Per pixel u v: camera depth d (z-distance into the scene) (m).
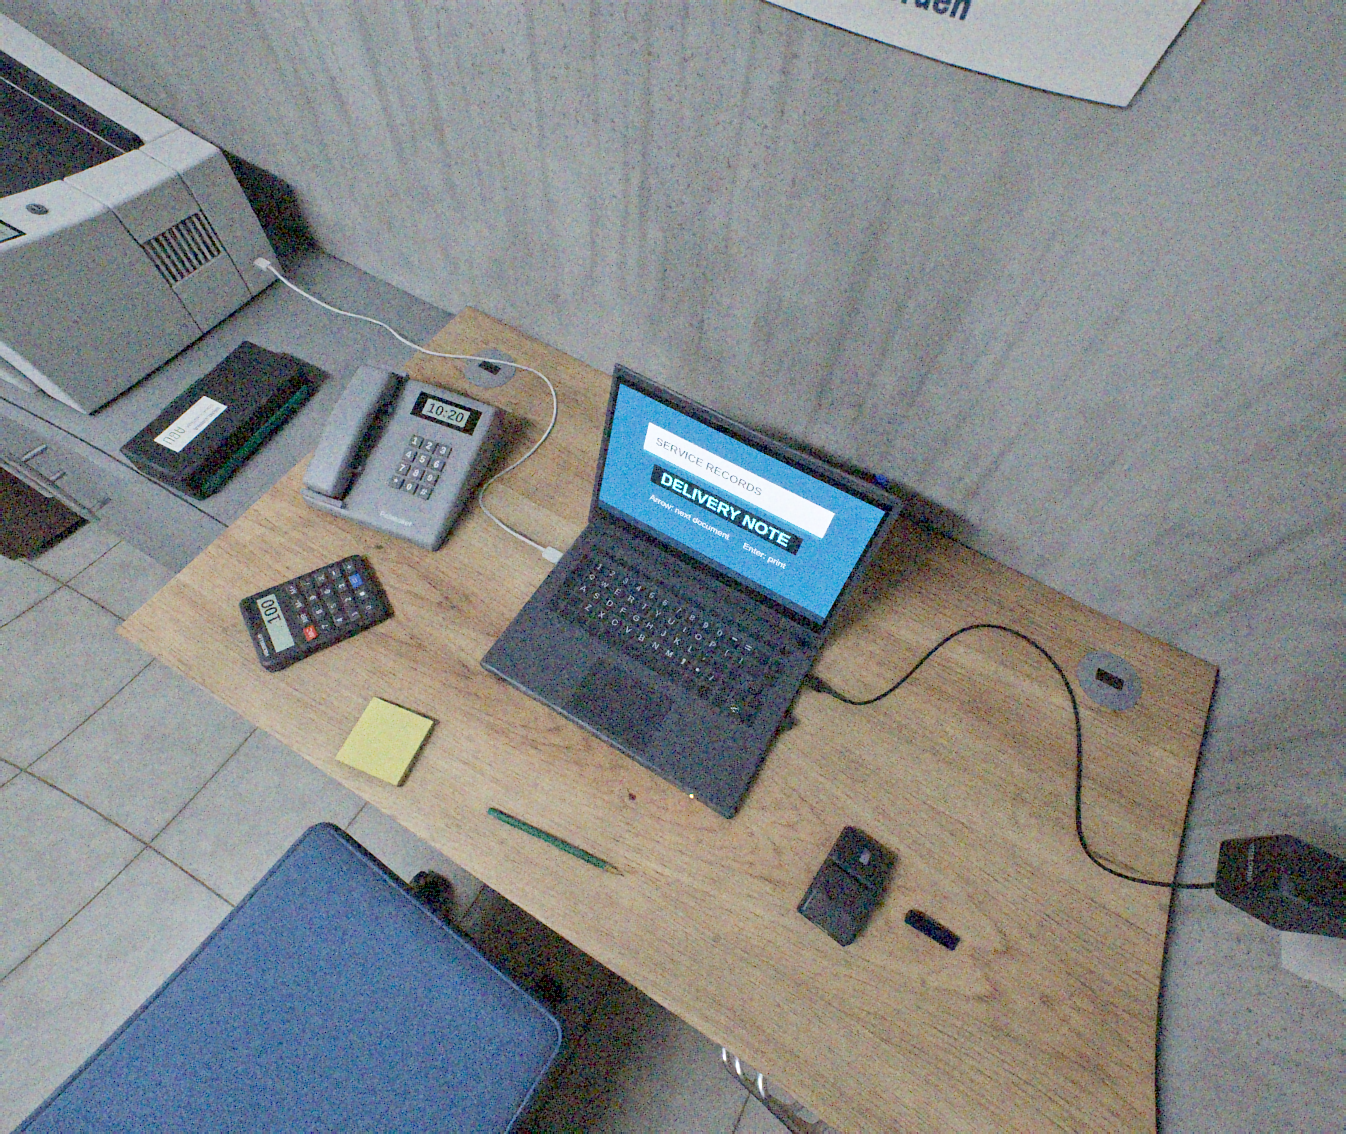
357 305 1.187
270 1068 0.897
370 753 0.793
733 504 0.802
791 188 0.719
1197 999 0.717
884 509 0.717
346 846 1.027
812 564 0.797
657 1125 1.257
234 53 1.009
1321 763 0.724
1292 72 0.518
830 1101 0.671
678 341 0.964
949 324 0.741
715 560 0.862
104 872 1.412
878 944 0.734
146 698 1.571
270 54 0.971
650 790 0.797
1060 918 0.754
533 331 1.114
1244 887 0.579
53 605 1.665
